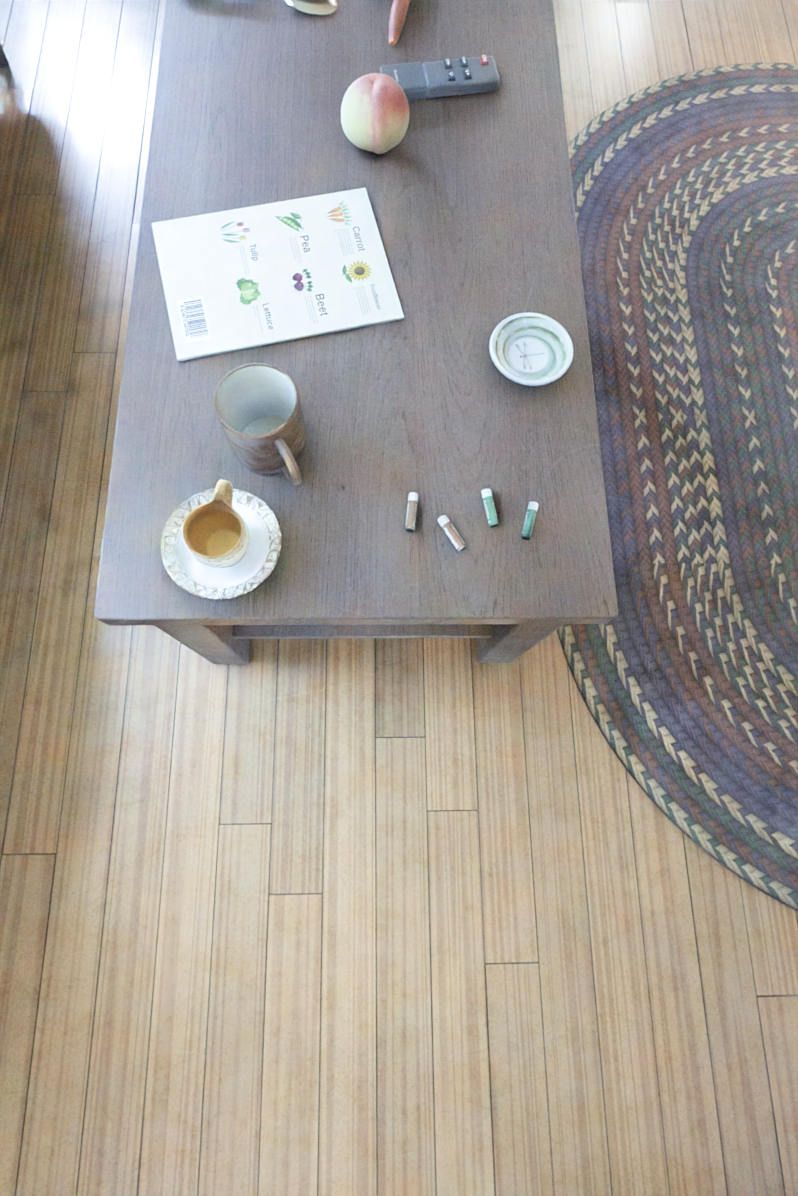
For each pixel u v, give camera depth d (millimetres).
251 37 871
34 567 1105
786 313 1295
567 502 703
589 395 741
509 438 722
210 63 856
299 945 963
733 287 1306
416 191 811
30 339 1224
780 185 1383
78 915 963
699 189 1373
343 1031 935
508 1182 893
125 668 1064
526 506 700
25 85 1392
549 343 746
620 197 1359
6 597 1089
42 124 1365
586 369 750
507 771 1042
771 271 1322
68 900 968
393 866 997
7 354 1213
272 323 745
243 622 670
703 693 1081
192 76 849
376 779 1031
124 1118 898
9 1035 919
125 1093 906
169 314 743
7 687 1049
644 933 985
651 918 991
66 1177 877
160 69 850
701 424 1220
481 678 1082
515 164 828
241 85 847
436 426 723
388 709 1062
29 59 1412
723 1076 937
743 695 1083
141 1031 926
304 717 1053
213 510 644
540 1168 899
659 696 1077
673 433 1212
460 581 675
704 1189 900
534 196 815
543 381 716
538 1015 949
